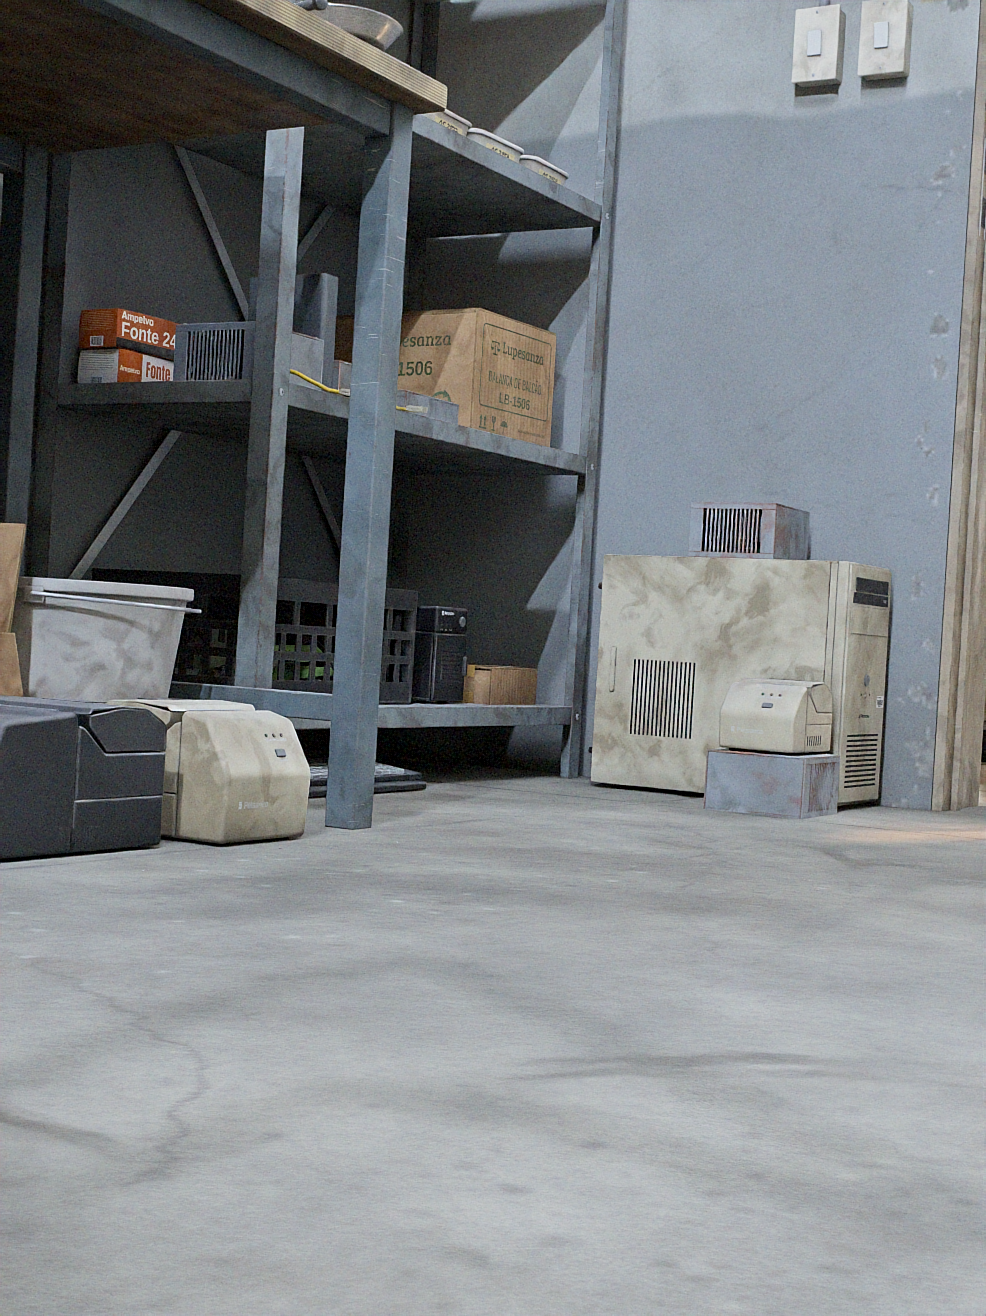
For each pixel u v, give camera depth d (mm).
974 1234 738
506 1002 1156
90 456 2691
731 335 3091
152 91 2127
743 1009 1179
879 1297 658
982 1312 649
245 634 2395
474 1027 1076
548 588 3254
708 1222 733
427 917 1487
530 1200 748
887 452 2952
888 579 2898
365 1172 774
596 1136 852
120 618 2047
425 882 1698
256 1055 973
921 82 2937
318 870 1739
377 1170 777
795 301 3035
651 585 2933
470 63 3358
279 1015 1077
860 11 2990
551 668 3248
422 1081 938
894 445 2947
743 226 3084
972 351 2899
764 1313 635
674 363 3142
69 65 2046
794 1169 817
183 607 2147
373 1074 946
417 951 1324
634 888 1744
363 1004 1123
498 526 3307
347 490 2125
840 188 3001
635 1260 682
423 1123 857
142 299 2767
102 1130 813
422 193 2996
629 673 2949
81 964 1199
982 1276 687
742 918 1587
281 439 2403
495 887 1693
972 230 2893
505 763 3290
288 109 2168
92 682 2042
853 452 2980
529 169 2918
